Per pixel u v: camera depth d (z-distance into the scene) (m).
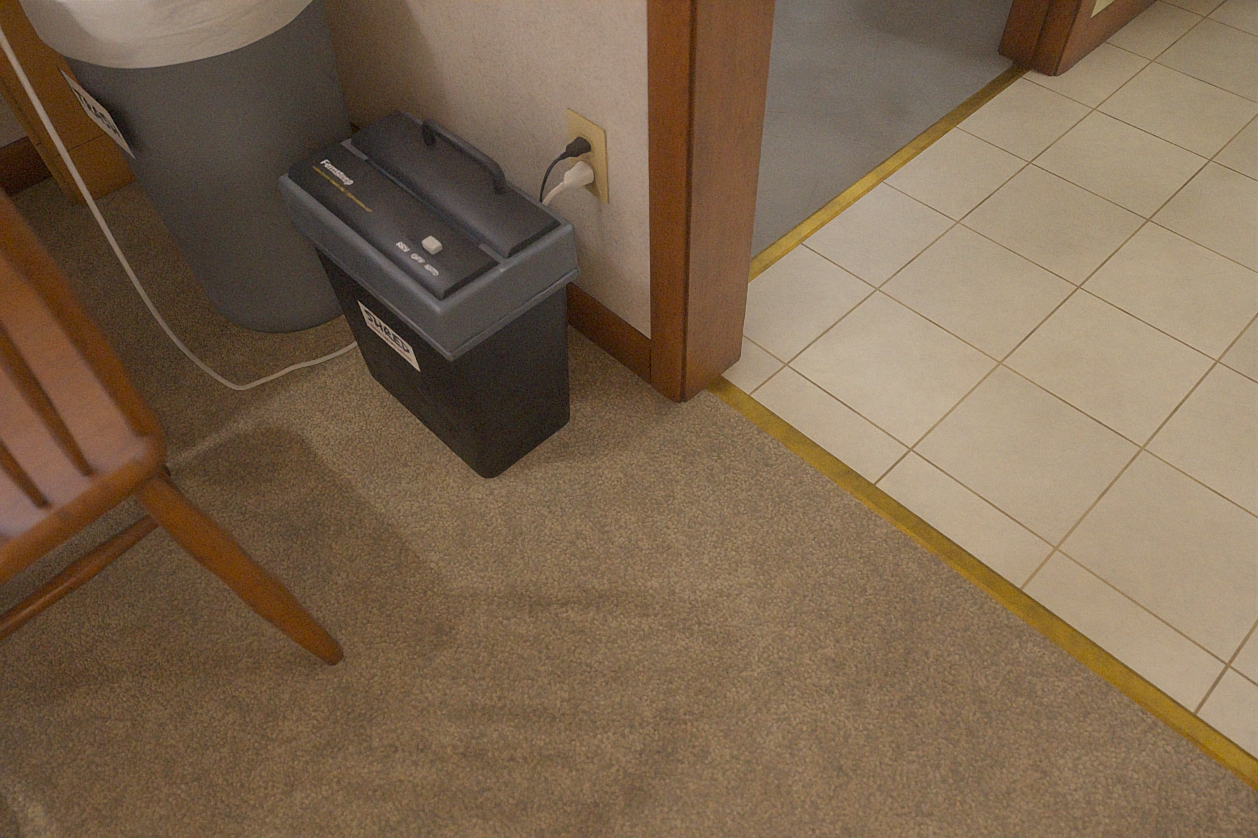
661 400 1.444
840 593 1.237
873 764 1.102
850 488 1.333
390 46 1.479
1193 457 1.352
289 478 1.375
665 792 1.089
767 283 1.591
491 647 1.206
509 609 1.238
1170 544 1.268
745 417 1.418
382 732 1.141
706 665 1.183
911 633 1.200
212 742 1.140
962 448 1.373
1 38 1.014
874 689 1.157
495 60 1.283
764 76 1.104
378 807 1.089
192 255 1.434
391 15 1.421
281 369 1.503
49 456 0.836
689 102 1.041
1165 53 1.975
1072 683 1.155
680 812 1.075
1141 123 1.831
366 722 1.151
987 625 1.204
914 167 1.768
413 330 1.173
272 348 1.532
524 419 1.321
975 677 1.162
